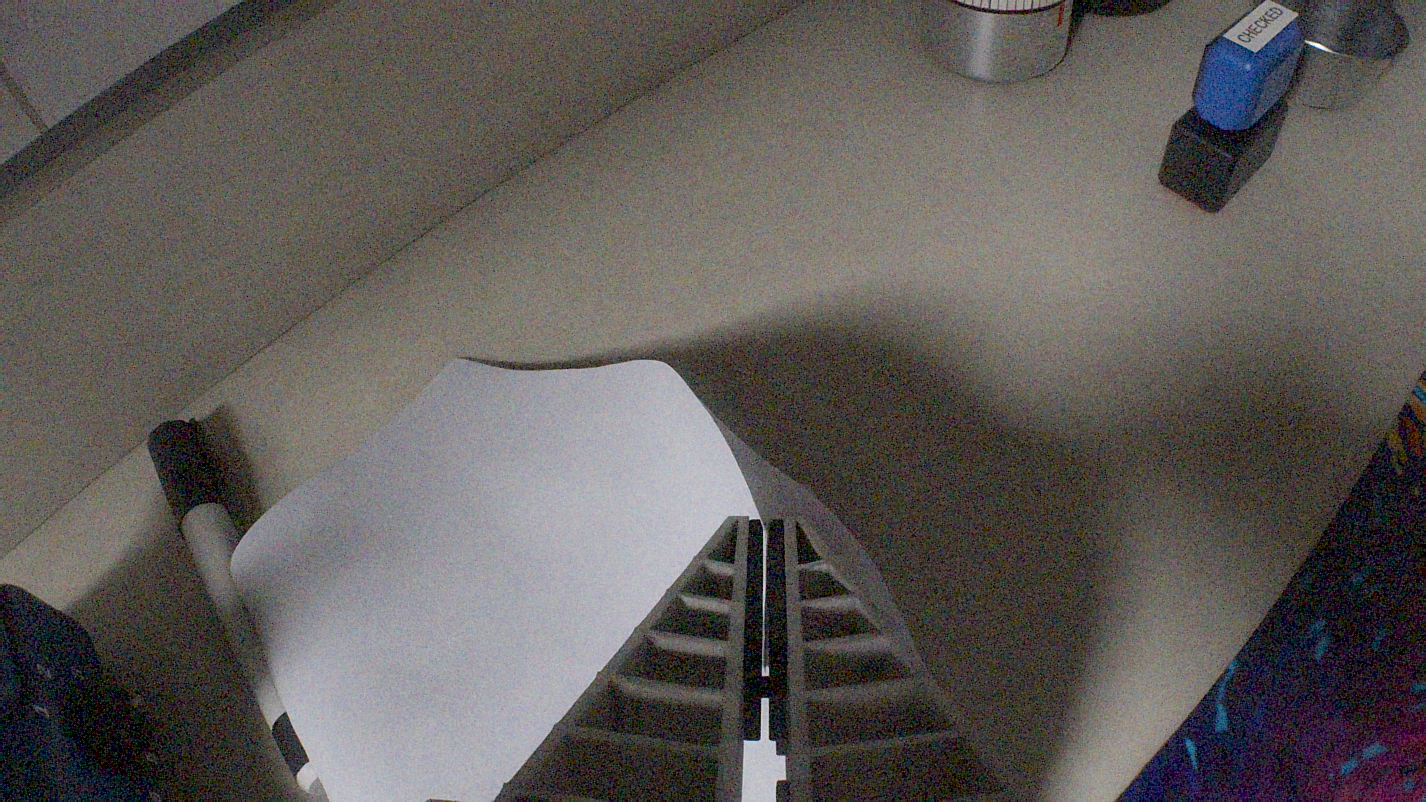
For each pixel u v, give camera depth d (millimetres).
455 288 309
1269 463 236
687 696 87
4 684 173
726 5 358
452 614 210
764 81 356
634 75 349
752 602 107
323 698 196
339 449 275
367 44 264
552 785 78
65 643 212
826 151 327
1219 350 259
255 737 223
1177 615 216
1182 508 232
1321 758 188
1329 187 293
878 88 346
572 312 296
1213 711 199
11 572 262
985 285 283
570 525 219
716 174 326
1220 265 278
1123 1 354
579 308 297
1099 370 260
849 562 141
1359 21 315
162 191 243
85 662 216
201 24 235
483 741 185
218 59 240
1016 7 309
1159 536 228
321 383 292
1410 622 202
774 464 255
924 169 316
